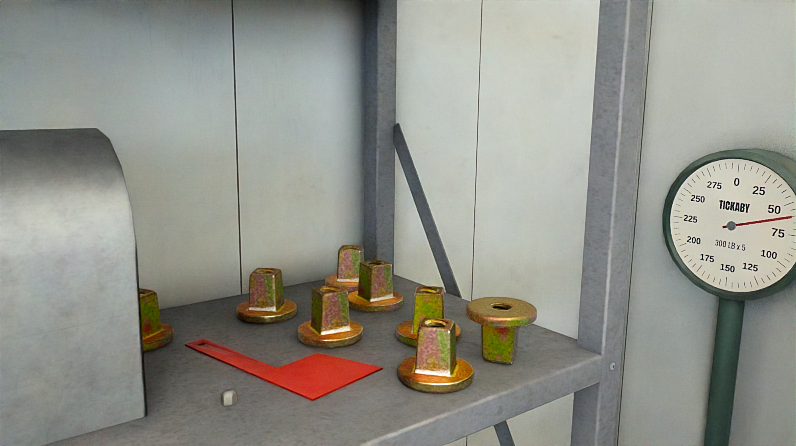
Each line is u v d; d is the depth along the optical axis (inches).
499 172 44.00
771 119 44.42
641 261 53.13
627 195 25.06
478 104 41.86
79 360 19.10
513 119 44.03
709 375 49.70
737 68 45.78
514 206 45.41
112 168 19.74
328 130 35.57
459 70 40.51
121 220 19.38
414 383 22.50
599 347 25.82
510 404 22.84
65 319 18.70
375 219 36.45
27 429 18.54
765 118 44.71
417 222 40.36
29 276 17.97
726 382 46.30
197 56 30.72
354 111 36.38
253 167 33.27
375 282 30.66
